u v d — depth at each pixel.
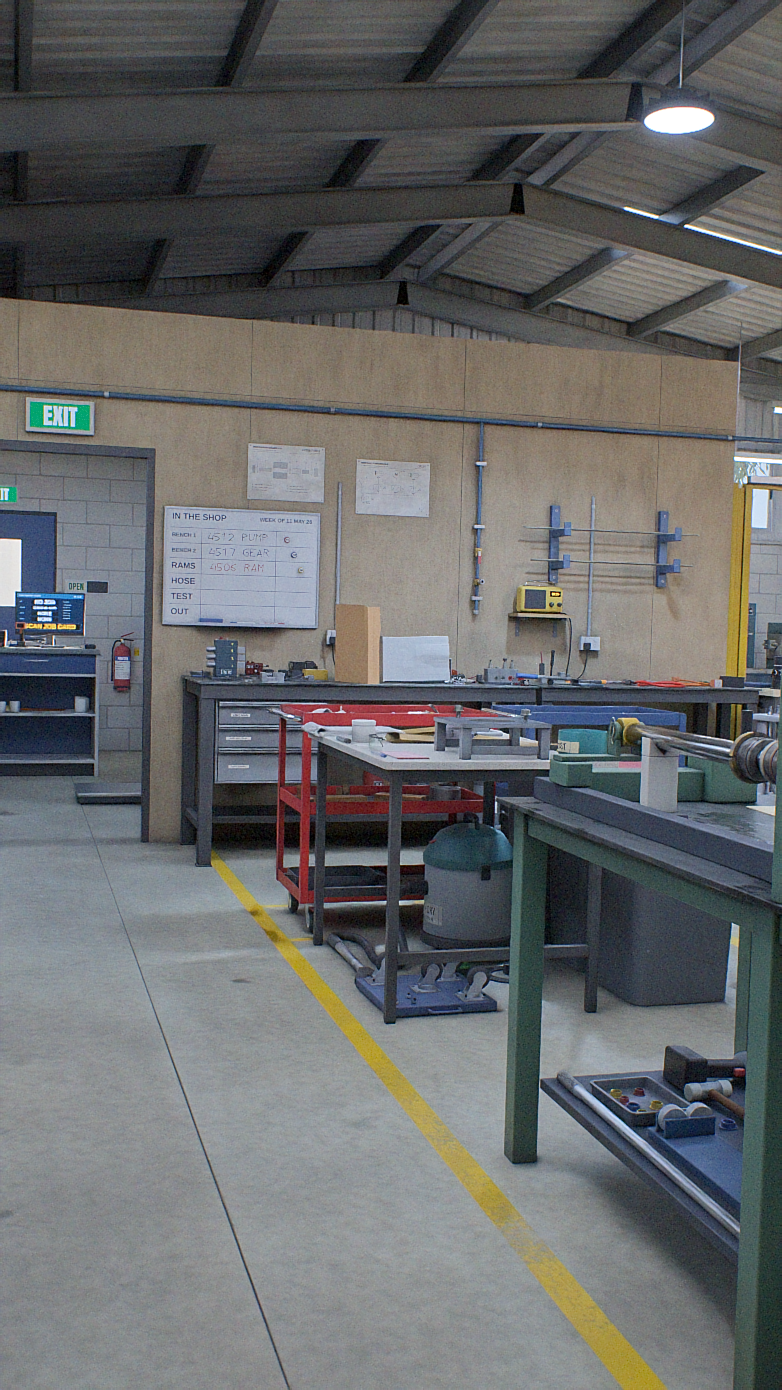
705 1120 2.685
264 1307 2.397
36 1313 2.355
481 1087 3.566
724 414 8.029
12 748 10.493
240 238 10.934
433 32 7.187
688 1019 4.240
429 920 4.924
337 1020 4.126
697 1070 2.981
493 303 12.689
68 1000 4.265
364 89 7.383
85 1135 3.165
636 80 7.763
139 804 8.728
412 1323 2.356
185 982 4.512
